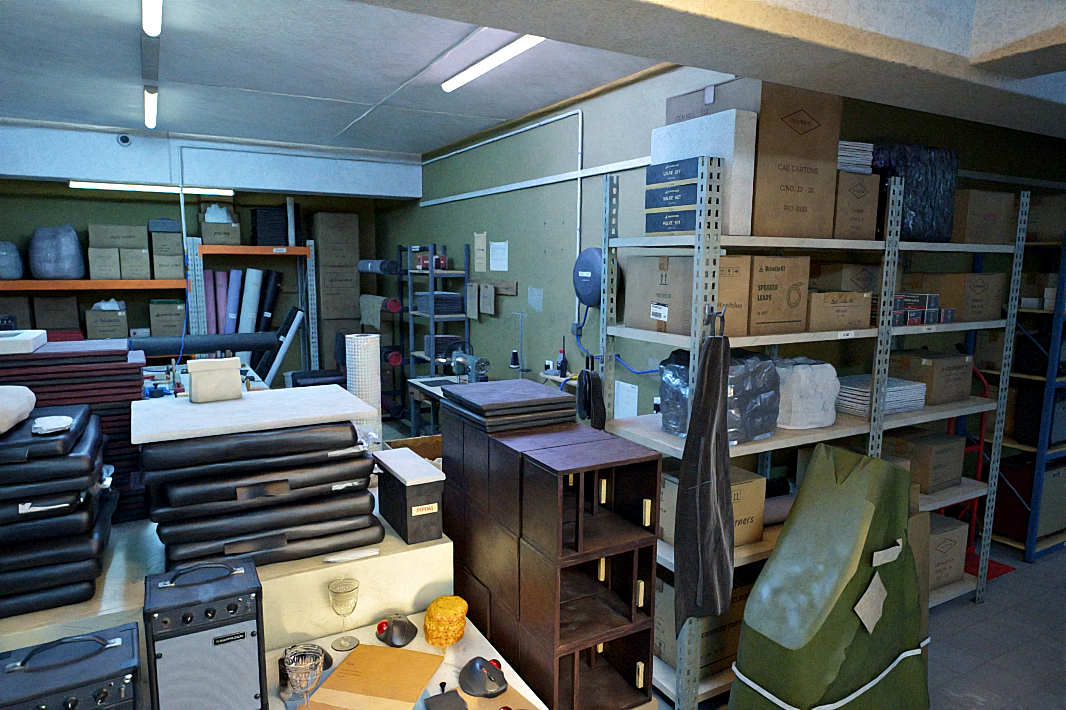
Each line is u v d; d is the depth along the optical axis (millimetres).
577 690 1480
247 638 1317
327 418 1679
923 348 3852
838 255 3507
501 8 1603
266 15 2796
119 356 1851
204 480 1565
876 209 2714
